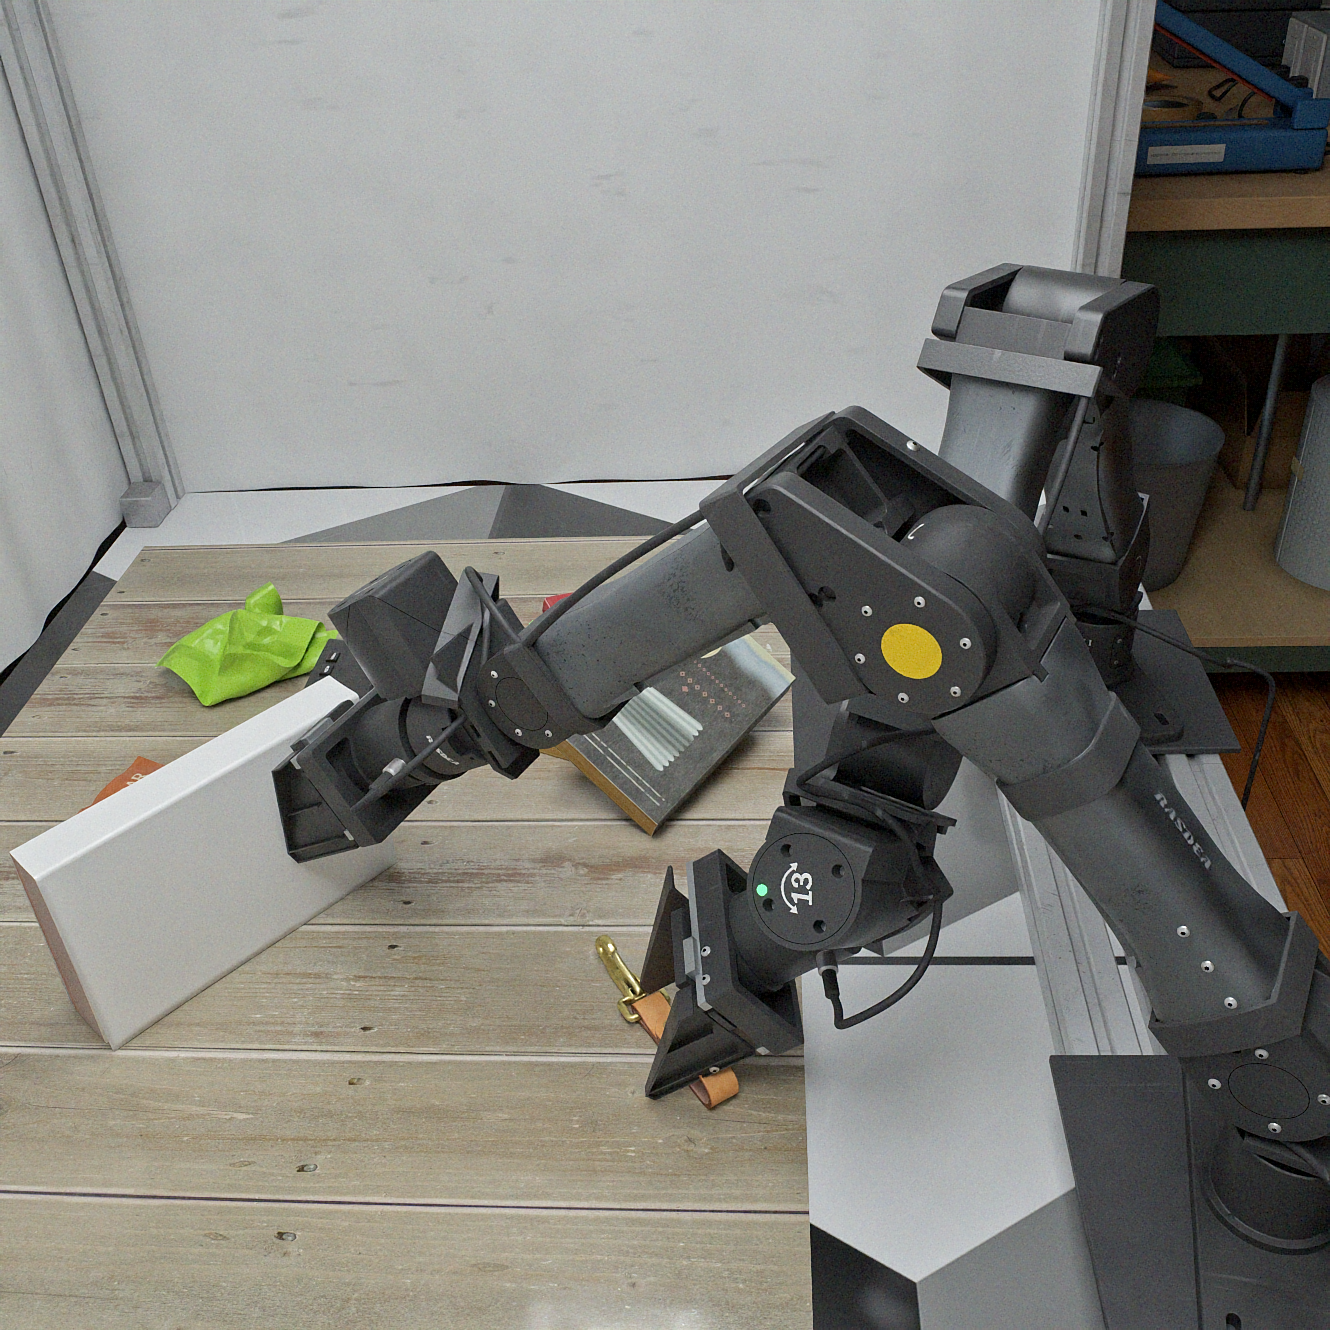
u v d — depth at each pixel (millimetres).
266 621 1154
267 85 1238
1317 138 1692
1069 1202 718
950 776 724
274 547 1370
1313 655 2084
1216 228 1669
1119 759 553
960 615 516
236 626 1154
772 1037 729
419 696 779
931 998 840
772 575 546
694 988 718
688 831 980
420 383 1404
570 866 956
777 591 550
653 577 614
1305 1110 579
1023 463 671
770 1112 775
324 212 1304
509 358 1379
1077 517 874
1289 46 2003
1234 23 2227
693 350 1367
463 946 897
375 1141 772
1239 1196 630
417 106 1244
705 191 1275
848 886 631
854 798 662
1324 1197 607
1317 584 2174
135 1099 805
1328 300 1758
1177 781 937
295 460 1467
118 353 1352
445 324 1370
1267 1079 581
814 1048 813
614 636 643
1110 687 1003
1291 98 1684
